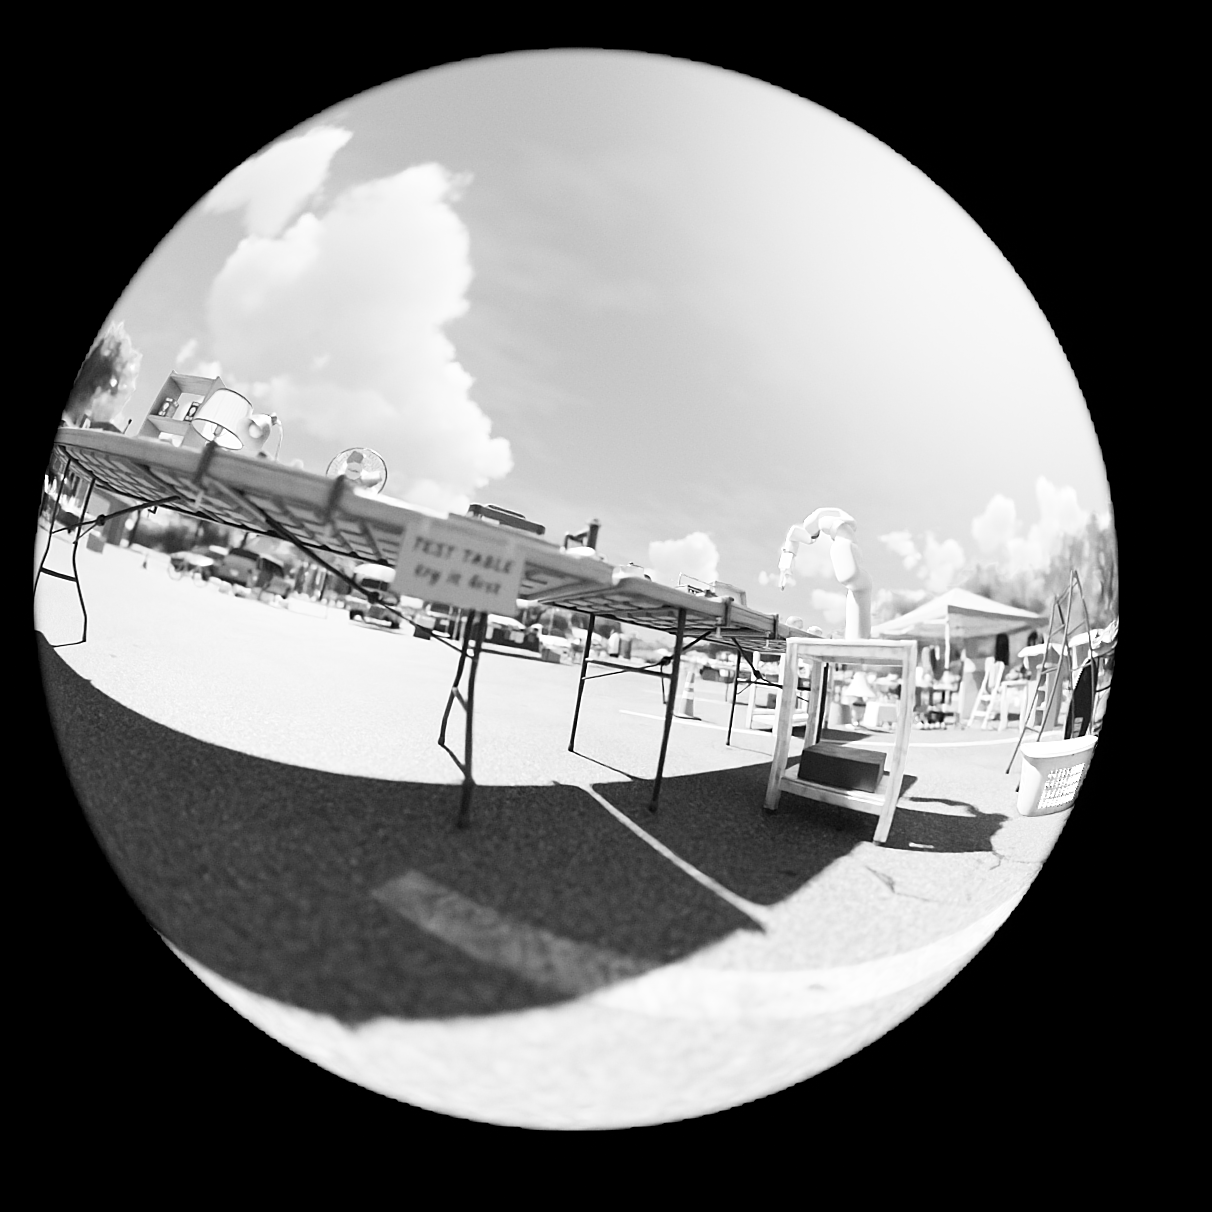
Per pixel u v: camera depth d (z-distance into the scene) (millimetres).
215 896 200
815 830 810
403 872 478
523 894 501
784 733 1015
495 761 1202
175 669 917
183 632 1520
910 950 198
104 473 420
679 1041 182
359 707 1450
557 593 1230
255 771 598
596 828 812
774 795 969
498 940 370
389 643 5405
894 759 701
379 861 486
